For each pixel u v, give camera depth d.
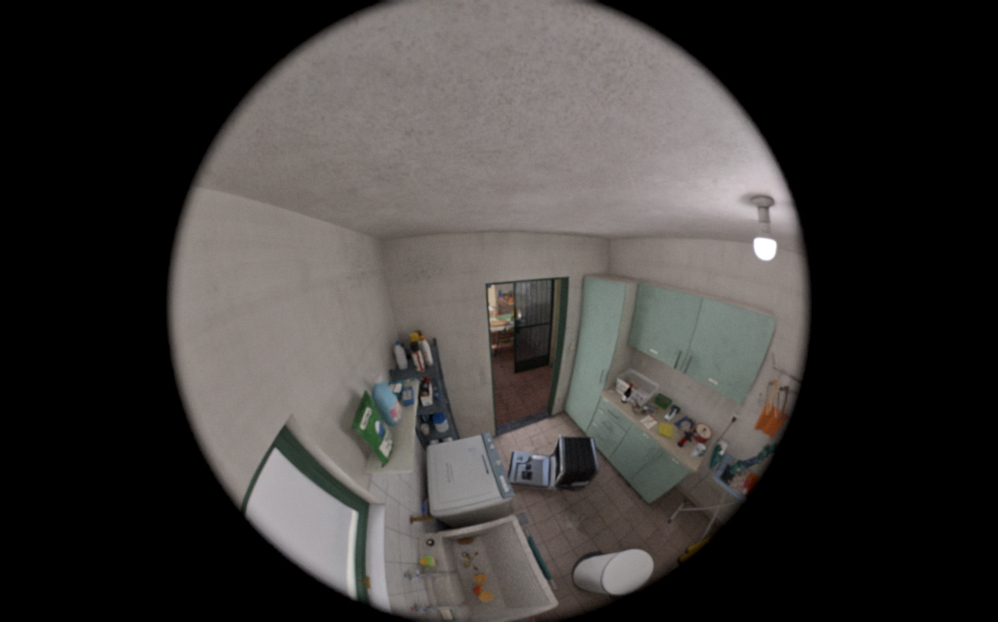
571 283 1.667
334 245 0.514
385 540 0.237
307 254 0.361
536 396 2.616
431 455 0.997
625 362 1.503
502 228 1.183
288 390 0.231
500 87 0.113
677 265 0.997
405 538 0.333
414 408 0.732
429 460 0.956
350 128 0.127
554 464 1.395
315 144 0.122
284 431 0.202
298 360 0.292
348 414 0.448
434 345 1.380
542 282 2.886
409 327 1.327
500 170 0.343
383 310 1.059
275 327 0.232
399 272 1.203
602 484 1.082
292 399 0.235
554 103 0.132
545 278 1.564
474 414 1.758
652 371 1.301
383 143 0.185
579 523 0.766
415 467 0.858
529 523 0.872
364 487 0.342
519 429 2.031
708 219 0.363
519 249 1.422
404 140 0.193
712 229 0.453
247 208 0.124
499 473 0.865
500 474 0.858
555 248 1.516
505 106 0.146
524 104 0.140
